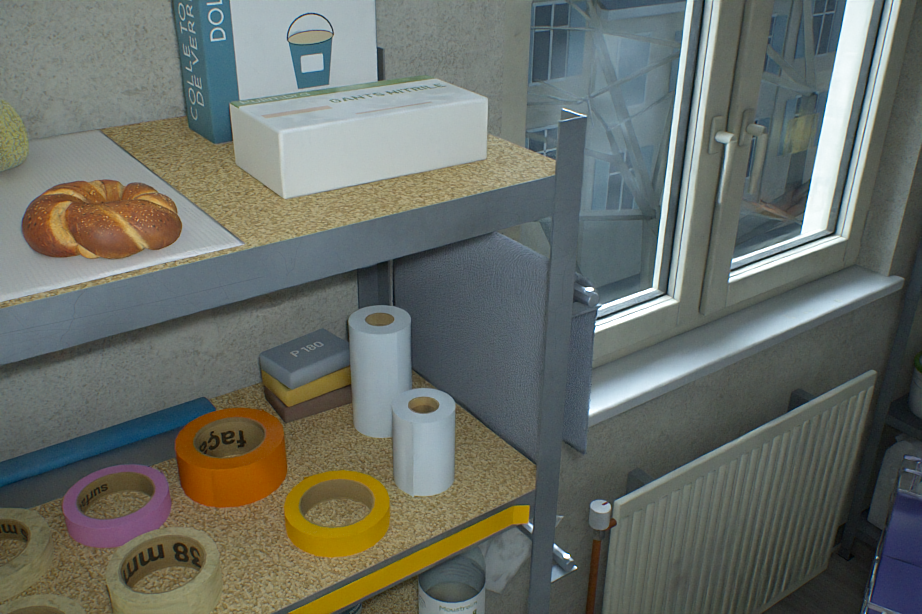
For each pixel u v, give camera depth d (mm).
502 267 1028
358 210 755
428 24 1178
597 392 1724
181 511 966
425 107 817
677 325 1873
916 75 2020
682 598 1962
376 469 1034
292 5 897
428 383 1198
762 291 2014
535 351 1016
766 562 2147
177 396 1168
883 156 2131
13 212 738
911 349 2442
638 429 1818
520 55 1366
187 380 1168
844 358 2231
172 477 1016
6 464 1010
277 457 989
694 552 1924
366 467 1037
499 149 907
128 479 985
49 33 921
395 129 807
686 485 1793
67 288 620
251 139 801
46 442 1087
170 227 669
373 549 918
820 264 2117
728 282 1929
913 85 2031
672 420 1880
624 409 1711
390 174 822
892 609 1739
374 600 1343
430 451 967
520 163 869
